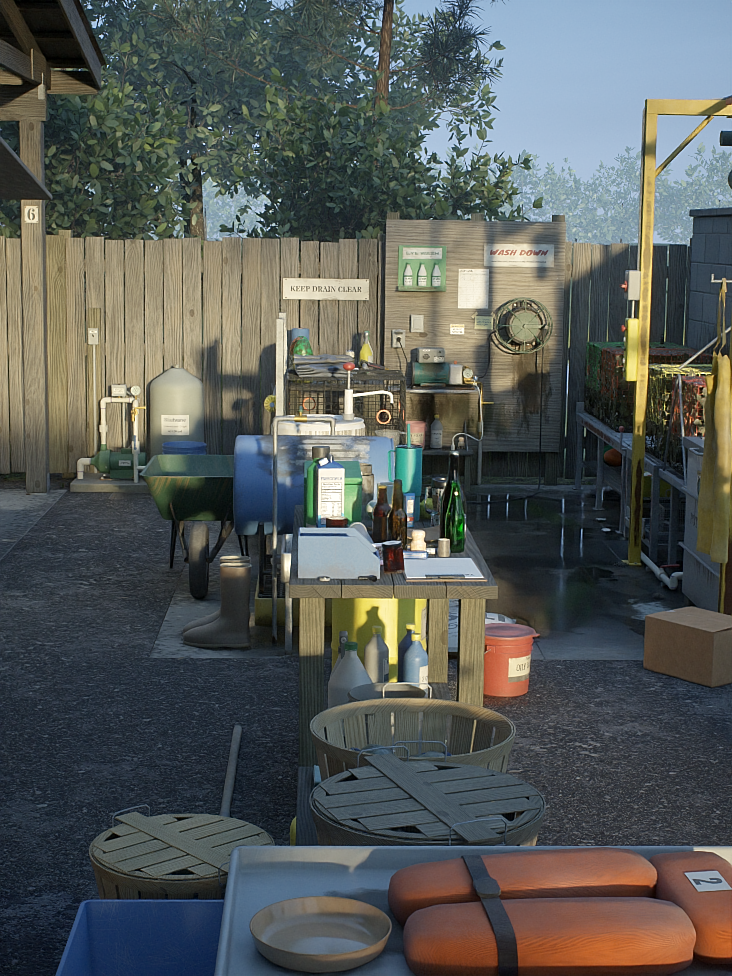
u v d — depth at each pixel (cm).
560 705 637.1
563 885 238.5
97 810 515.1
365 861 259.7
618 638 744.5
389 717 385.9
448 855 259.9
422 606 638.7
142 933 374.2
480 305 1174.0
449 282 1171.0
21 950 414.1
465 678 462.4
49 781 541.6
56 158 1349.5
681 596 833.2
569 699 645.5
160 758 566.9
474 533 1002.0
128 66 3713.3
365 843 298.5
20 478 1203.0
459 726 383.2
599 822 510.1
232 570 713.0
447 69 2956.3
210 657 702.4
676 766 565.1
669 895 236.3
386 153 1286.8
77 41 1025.2
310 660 460.3
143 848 401.1
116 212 1351.7
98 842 405.3
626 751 581.0
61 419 1192.2
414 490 550.4
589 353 1158.9
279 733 597.0
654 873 242.6
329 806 310.5
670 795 535.6
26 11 1010.0
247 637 720.1
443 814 305.8
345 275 1182.4
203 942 374.7
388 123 1284.6
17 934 423.5
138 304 1181.1
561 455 1207.3
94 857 396.9
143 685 657.7
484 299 1173.5
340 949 229.8
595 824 508.4
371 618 629.0
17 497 1115.1
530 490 1174.0
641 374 897.4
